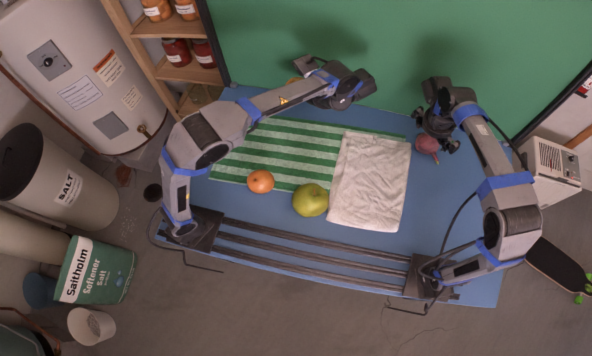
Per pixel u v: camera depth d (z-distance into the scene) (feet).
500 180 1.364
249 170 2.983
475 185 2.908
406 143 3.027
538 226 1.277
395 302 5.089
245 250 2.715
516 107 2.494
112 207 5.514
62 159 4.008
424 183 2.923
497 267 1.407
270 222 2.806
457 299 2.444
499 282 2.539
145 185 5.949
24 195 3.338
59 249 4.676
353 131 3.125
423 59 2.343
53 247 4.503
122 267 4.831
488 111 2.709
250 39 2.597
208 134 1.583
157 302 5.099
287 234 2.709
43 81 3.042
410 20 1.972
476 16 1.712
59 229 5.562
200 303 5.114
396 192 2.817
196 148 1.565
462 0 1.621
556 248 5.018
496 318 4.852
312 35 2.403
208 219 2.731
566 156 4.035
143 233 5.586
